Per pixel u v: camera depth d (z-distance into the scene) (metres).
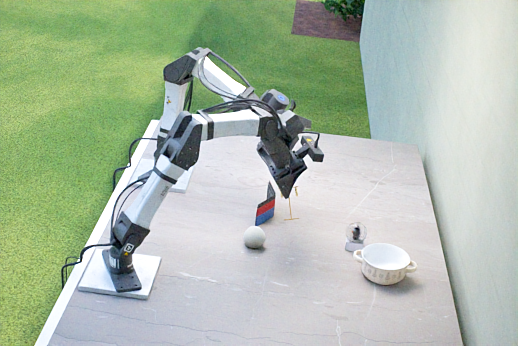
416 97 3.490
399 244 2.400
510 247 1.781
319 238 2.396
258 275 2.190
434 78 3.071
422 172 2.875
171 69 2.439
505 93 1.976
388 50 4.810
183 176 2.654
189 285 2.119
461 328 2.150
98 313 1.971
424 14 3.487
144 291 2.048
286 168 2.206
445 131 2.736
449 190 2.556
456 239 2.365
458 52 2.640
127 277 2.080
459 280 2.255
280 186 2.253
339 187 2.712
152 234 2.337
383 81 4.915
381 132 4.726
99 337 1.886
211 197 2.573
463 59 2.546
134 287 2.043
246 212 2.503
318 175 2.782
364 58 6.551
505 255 1.814
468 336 2.059
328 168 2.839
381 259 2.278
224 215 2.475
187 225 2.401
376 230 2.466
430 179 2.926
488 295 1.917
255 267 2.225
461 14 2.645
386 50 4.923
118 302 2.021
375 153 2.991
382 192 2.704
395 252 2.255
